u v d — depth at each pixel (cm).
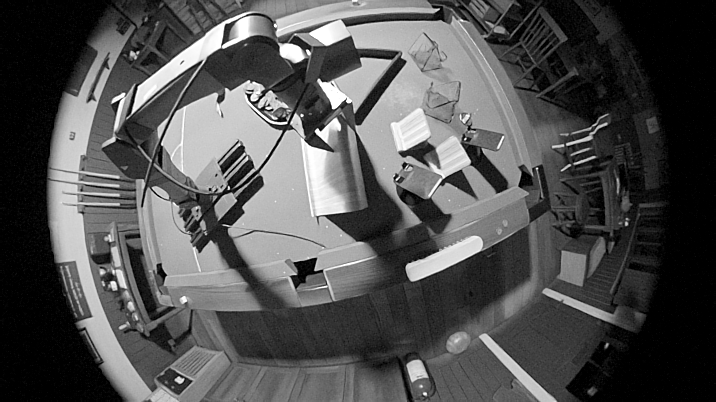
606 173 61.2
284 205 50.3
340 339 120.9
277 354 118.8
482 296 122.8
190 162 51.2
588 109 138.4
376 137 51.6
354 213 50.2
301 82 20.3
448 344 111.5
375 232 49.8
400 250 45.6
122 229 61.6
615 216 51.3
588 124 137.0
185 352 92.4
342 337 121.0
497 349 92.0
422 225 46.0
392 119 52.0
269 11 143.5
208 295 44.1
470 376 80.4
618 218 47.0
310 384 89.7
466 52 54.1
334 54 17.8
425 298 123.4
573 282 93.1
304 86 21.2
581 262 86.1
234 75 13.5
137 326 41.7
